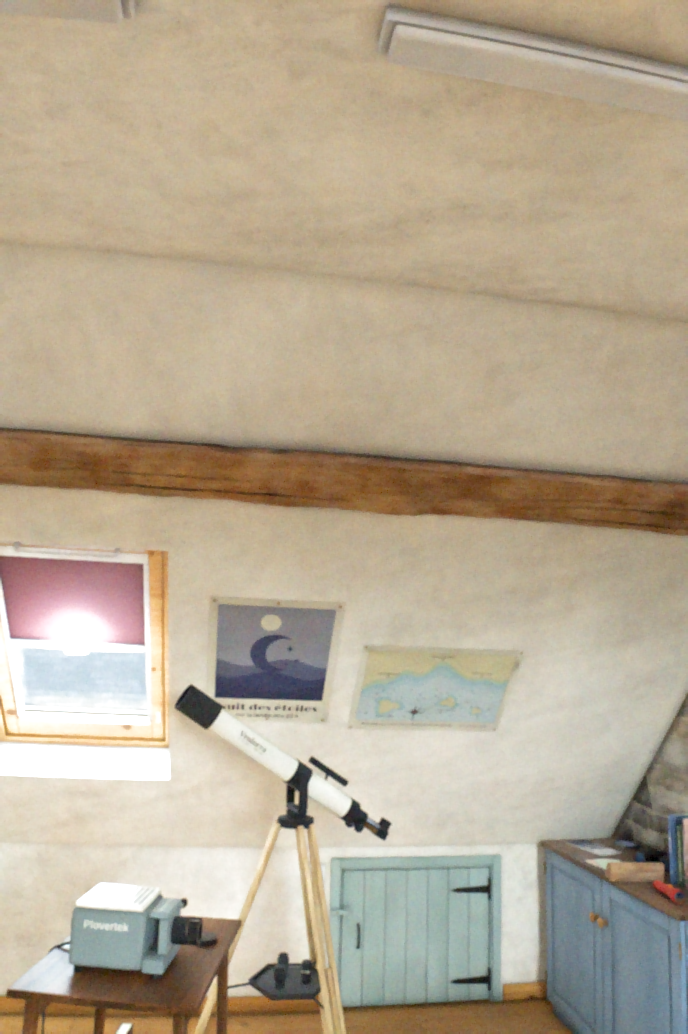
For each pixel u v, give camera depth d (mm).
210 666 2359
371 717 2559
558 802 2945
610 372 1956
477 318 1842
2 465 1840
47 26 1045
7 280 1674
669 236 1527
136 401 1866
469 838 3011
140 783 2627
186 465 1892
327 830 2881
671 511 2128
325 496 1975
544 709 2634
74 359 1791
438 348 1874
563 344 1901
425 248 1620
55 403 1845
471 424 1998
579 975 2551
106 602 2415
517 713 2629
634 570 2332
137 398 1862
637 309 1845
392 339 1849
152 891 1422
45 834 2735
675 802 2685
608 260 1632
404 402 1944
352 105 1203
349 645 2373
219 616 2255
